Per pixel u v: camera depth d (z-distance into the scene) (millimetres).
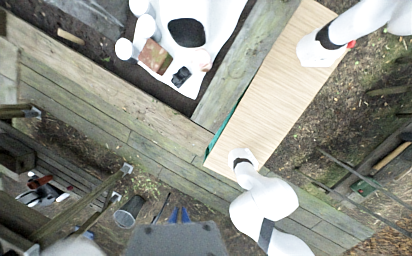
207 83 440
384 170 695
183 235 88
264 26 316
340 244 1267
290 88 550
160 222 1484
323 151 911
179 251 75
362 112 886
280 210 287
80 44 440
